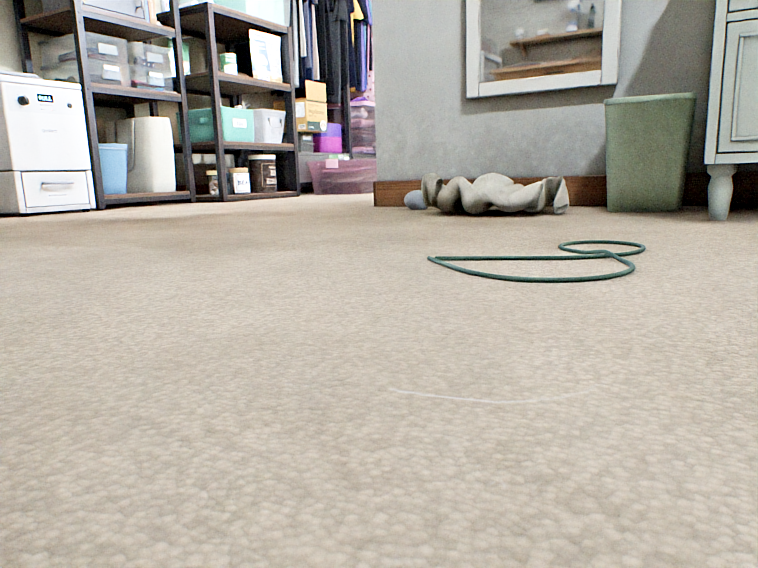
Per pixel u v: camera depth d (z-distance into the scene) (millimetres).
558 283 557
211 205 2524
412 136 1897
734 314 422
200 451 236
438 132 1850
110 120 2895
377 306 486
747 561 160
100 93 2522
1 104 2014
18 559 172
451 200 1447
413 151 1905
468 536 175
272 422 262
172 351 377
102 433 256
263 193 3045
